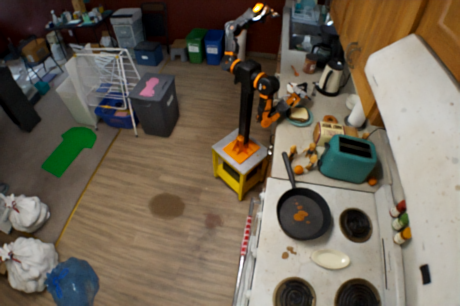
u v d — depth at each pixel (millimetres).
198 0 3156
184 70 3444
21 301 1418
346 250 948
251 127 2684
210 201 2104
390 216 933
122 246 1822
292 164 1253
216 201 2104
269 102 1303
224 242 1865
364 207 1078
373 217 1041
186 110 2872
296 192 1104
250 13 1293
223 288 1632
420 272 278
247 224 1198
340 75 1514
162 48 3911
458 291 202
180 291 1613
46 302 1456
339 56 1747
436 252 258
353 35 1018
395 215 908
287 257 943
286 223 1024
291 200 1097
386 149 1169
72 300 1500
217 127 2686
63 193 2123
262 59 3642
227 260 1770
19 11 3612
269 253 958
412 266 751
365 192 1148
